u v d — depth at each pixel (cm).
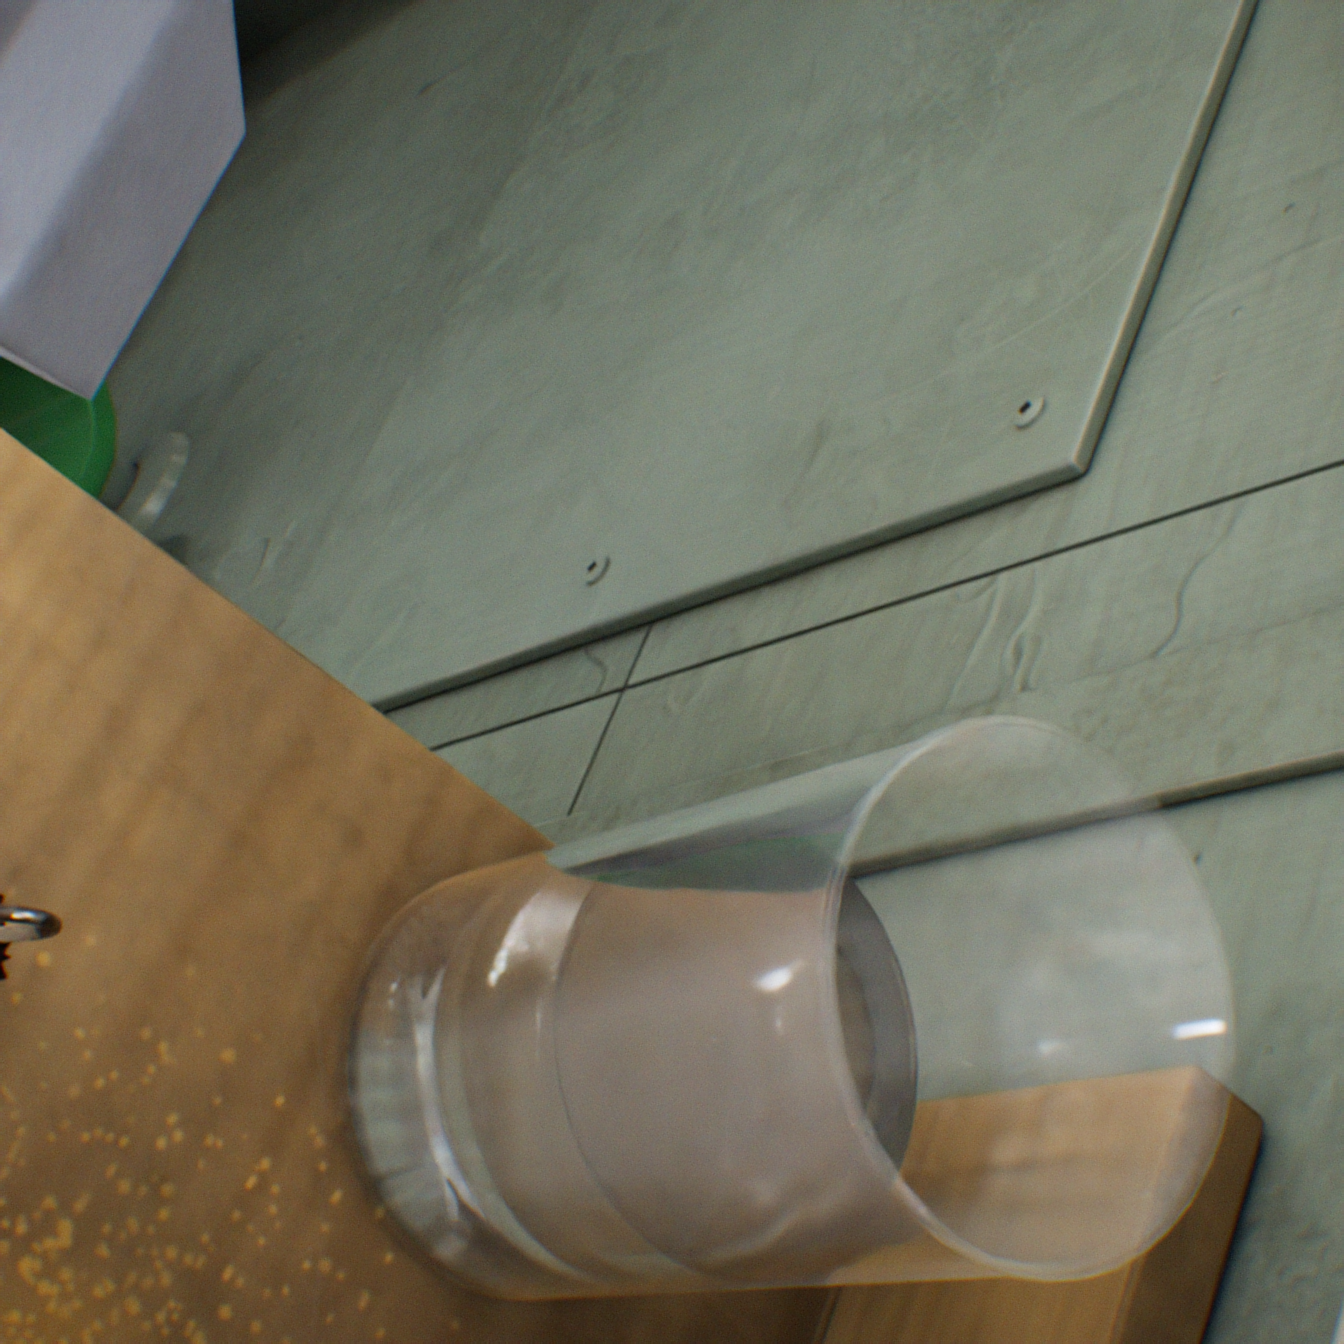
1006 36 84.1
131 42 9.2
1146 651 63.2
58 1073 46.5
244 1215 48.0
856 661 71.6
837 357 80.2
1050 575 67.6
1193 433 66.7
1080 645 65.1
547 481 89.4
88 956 47.2
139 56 9.3
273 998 49.0
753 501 78.9
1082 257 73.6
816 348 81.4
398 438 100.4
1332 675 57.3
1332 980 53.2
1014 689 66.0
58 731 47.6
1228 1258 51.1
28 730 47.3
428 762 51.7
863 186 85.2
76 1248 46.1
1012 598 68.2
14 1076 46.1
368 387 107.3
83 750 47.8
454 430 97.2
